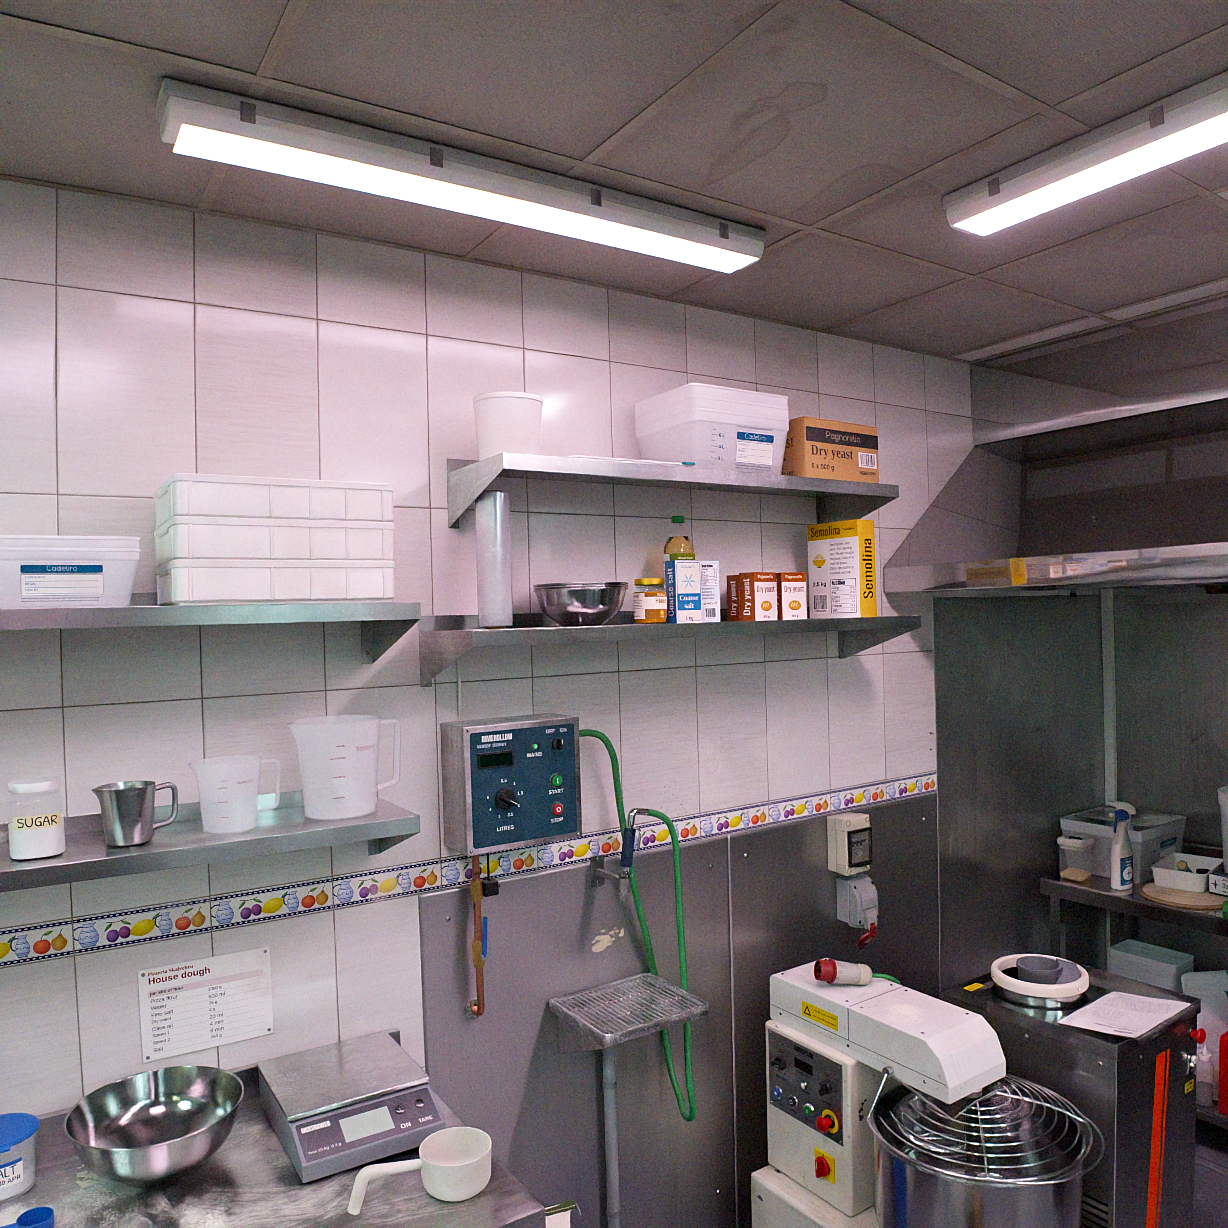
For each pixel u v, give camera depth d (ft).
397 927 6.947
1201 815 11.318
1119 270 7.828
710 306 8.601
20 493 5.660
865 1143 7.624
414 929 7.020
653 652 8.272
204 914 6.205
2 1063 5.526
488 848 6.883
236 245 6.383
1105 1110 7.105
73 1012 5.753
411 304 7.086
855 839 9.320
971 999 8.269
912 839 10.134
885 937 9.878
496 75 4.802
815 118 5.317
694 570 7.637
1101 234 7.050
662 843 8.292
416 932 7.028
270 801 6.444
